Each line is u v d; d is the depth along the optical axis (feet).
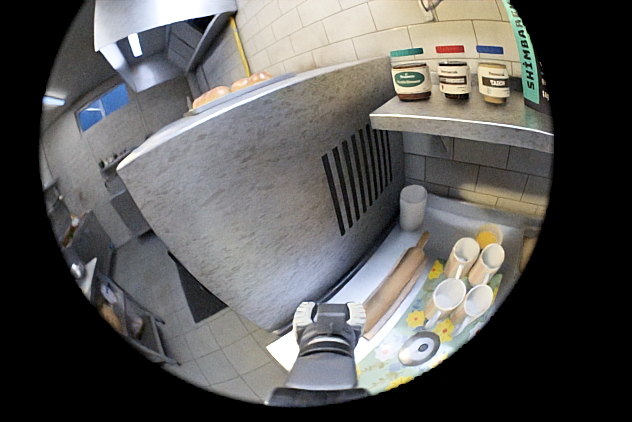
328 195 1.270
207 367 1.879
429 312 0.784
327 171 1.232
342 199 1.370
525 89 0.459
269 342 2.776
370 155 1.524
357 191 1.476
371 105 1.463
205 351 2.392
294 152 1.061
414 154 1.897
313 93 1.093
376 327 0.917
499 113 0.580
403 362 0.523
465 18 0.845
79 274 1.302
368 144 1.489
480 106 0.725
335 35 1.968
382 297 1.062
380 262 1.561
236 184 0.880
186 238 0.741
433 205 1.839
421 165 1.871
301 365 0.203
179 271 5.317
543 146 0.288
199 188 0.773
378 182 1.675
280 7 2.313
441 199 1.724
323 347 0.269
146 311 2.744
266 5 2.480
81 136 5.534
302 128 1.074
